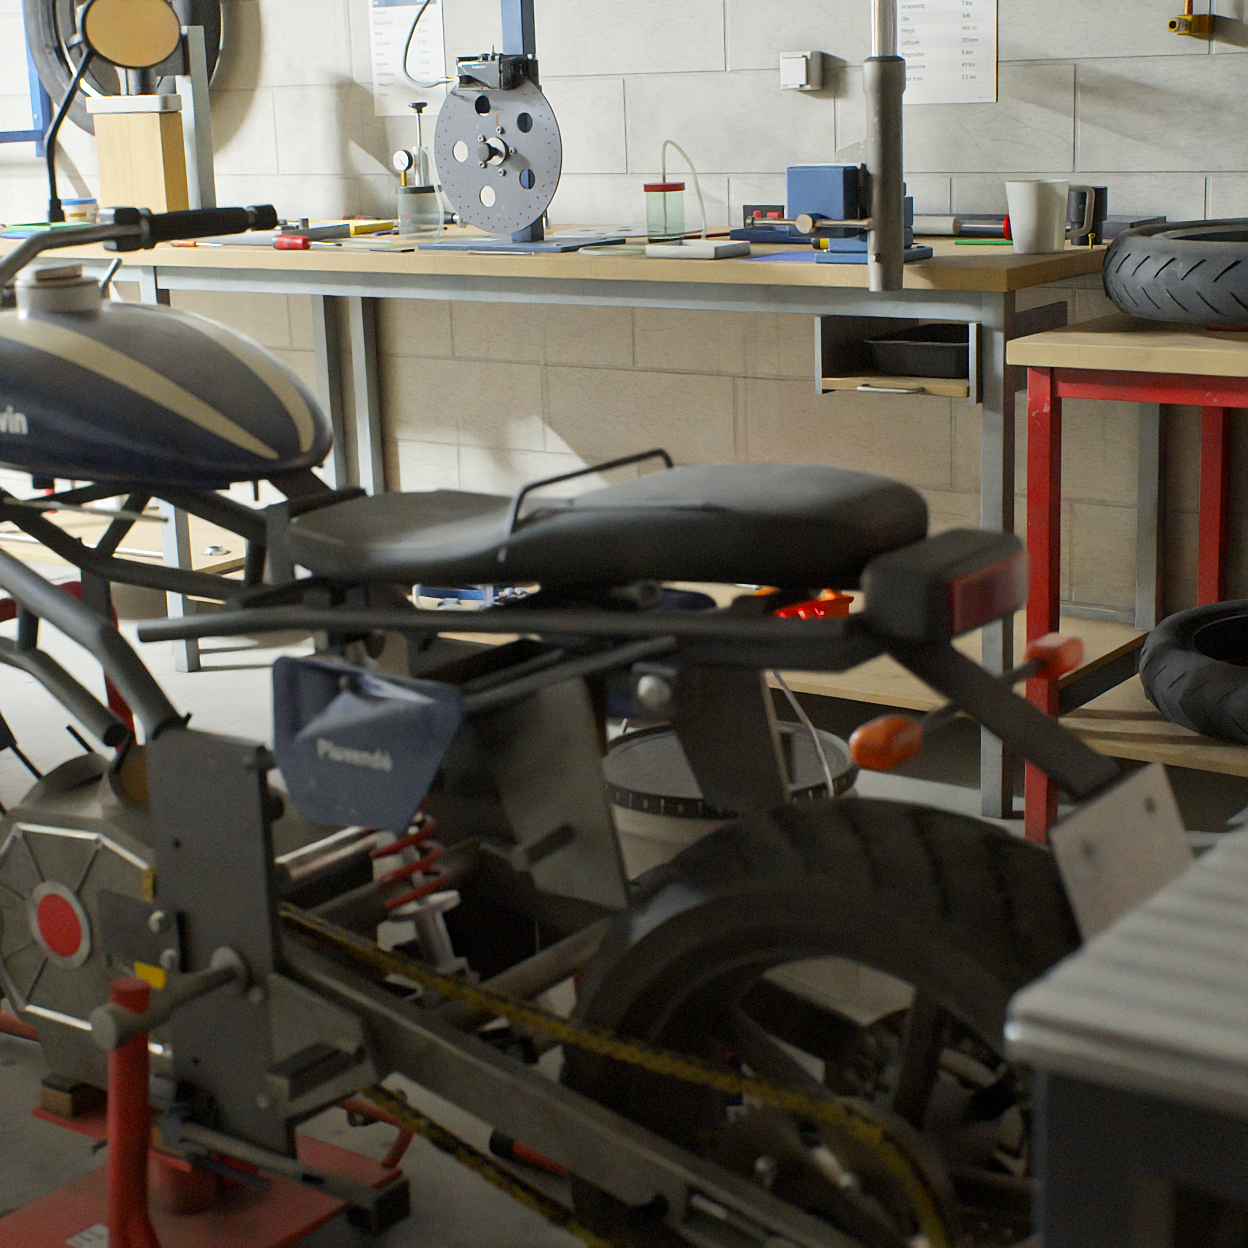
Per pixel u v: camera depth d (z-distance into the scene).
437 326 5.065
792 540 1.671
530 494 5.010
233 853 1.964
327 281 4.335
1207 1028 0.988
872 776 3.949
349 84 5.065
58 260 4.926
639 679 1.718
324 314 5.192
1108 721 3.598
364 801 1.853
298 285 4.383
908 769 3.980
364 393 5.169
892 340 3.669
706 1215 1.816
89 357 2.078
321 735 1.866
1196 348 3.231
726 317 4.605
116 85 5.505
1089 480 4.208
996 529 3.594
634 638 1.750
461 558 1.805
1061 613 4.301
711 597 2.053
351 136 5.095
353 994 1.939
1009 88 4.134
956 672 1.708
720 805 2.019
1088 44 4.028
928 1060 1.789
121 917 2.062
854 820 1.766
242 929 1.978
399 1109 2.000
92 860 2.221
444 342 5.063
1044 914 1.665
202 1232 2.337
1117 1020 1.000
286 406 2.122
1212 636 3.879
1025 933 1.653
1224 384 3.242
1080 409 4.188
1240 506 4.045
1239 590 4.080
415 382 5.140
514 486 5.033
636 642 1.749
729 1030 1.900
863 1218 1.724
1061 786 1.637
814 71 4.327
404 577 1.841
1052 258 3.590
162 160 4.825
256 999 1.963
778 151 4.450
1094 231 3.794
